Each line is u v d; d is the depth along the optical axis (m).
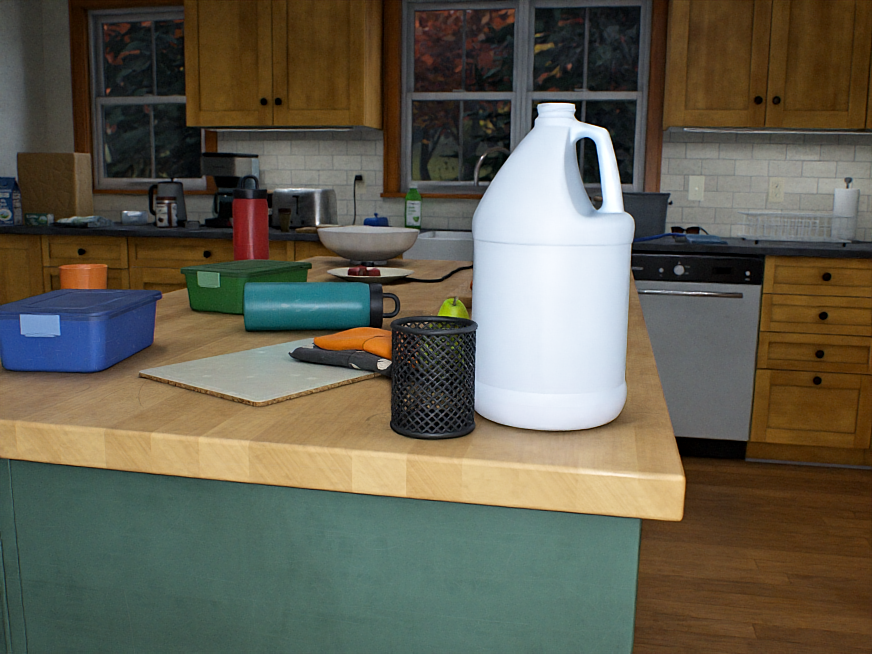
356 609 0.768
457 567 0.740
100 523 0.810
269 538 0.774
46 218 4.047
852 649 2.076
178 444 0.755
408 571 0.751
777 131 3.560
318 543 0.765
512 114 4.093
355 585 0.764
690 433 3.504
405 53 4.134
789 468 3.446
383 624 0.765
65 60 4.467
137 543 0.805
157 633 0.818
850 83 3.410
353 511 0.752
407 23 4.160
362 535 0.754
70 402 0.859
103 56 4.533
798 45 3.434
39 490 0.819
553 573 0.723
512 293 0.765
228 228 4.025
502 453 0.718
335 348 1.048
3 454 0.797
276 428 0.781
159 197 3.881
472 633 0.748
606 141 0.778
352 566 0.761
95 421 0.793
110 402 0.862
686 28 3.506
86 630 0.835
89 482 0.805
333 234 2.246
